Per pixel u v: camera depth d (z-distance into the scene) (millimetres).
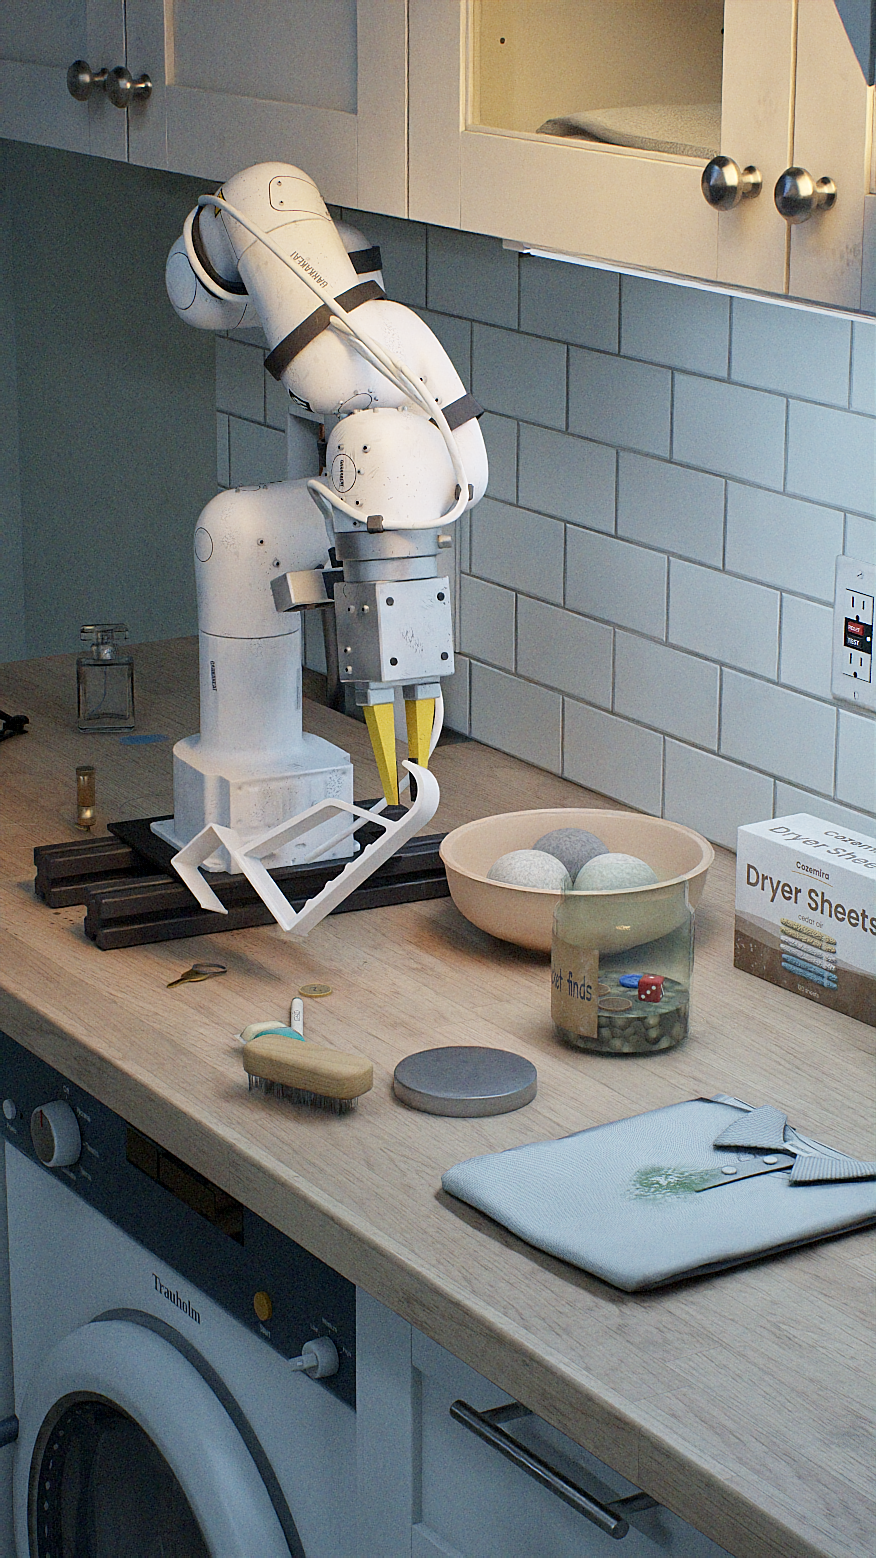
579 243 2245
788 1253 1994
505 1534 2026
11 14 2962
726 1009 2395
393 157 2432
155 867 2645
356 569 2377
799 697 2642
